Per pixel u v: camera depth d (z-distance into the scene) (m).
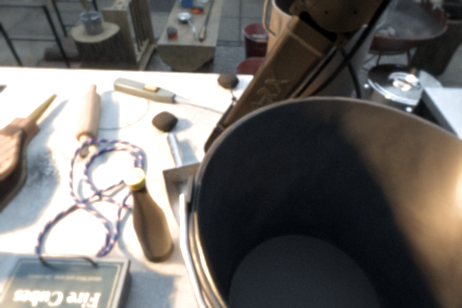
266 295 0.398
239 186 0.327
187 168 0.526
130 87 0.700
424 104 0.641
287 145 0.340
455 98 0.614
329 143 0.346
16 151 0.519
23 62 2.182
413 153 0.309
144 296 0.403
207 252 0.233
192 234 0.199
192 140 0.617
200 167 0.240
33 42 2.399
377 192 0.360
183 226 0.201
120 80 0.717
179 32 1.651
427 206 0.315
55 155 0.575
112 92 0.723
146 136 0.620
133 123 0.645
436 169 0.297
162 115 0.625
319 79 0.446
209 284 0.177
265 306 0.388
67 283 0.367
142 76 0.775
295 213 0.429
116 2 1.764
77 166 0.557
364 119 0.318
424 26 1.815
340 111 0.318
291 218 0.437
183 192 0.524
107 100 0.700
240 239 0.394
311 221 0.440
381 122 0.313
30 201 0.500
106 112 0.669
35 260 0.385
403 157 0.319
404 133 0.306
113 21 1.717
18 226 0.467
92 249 0.446
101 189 0.505
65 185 0.526
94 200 0.507
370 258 0.408
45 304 0.349
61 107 0.677
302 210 0.426
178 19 1.734
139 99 0.707
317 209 0.421
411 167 0.317
